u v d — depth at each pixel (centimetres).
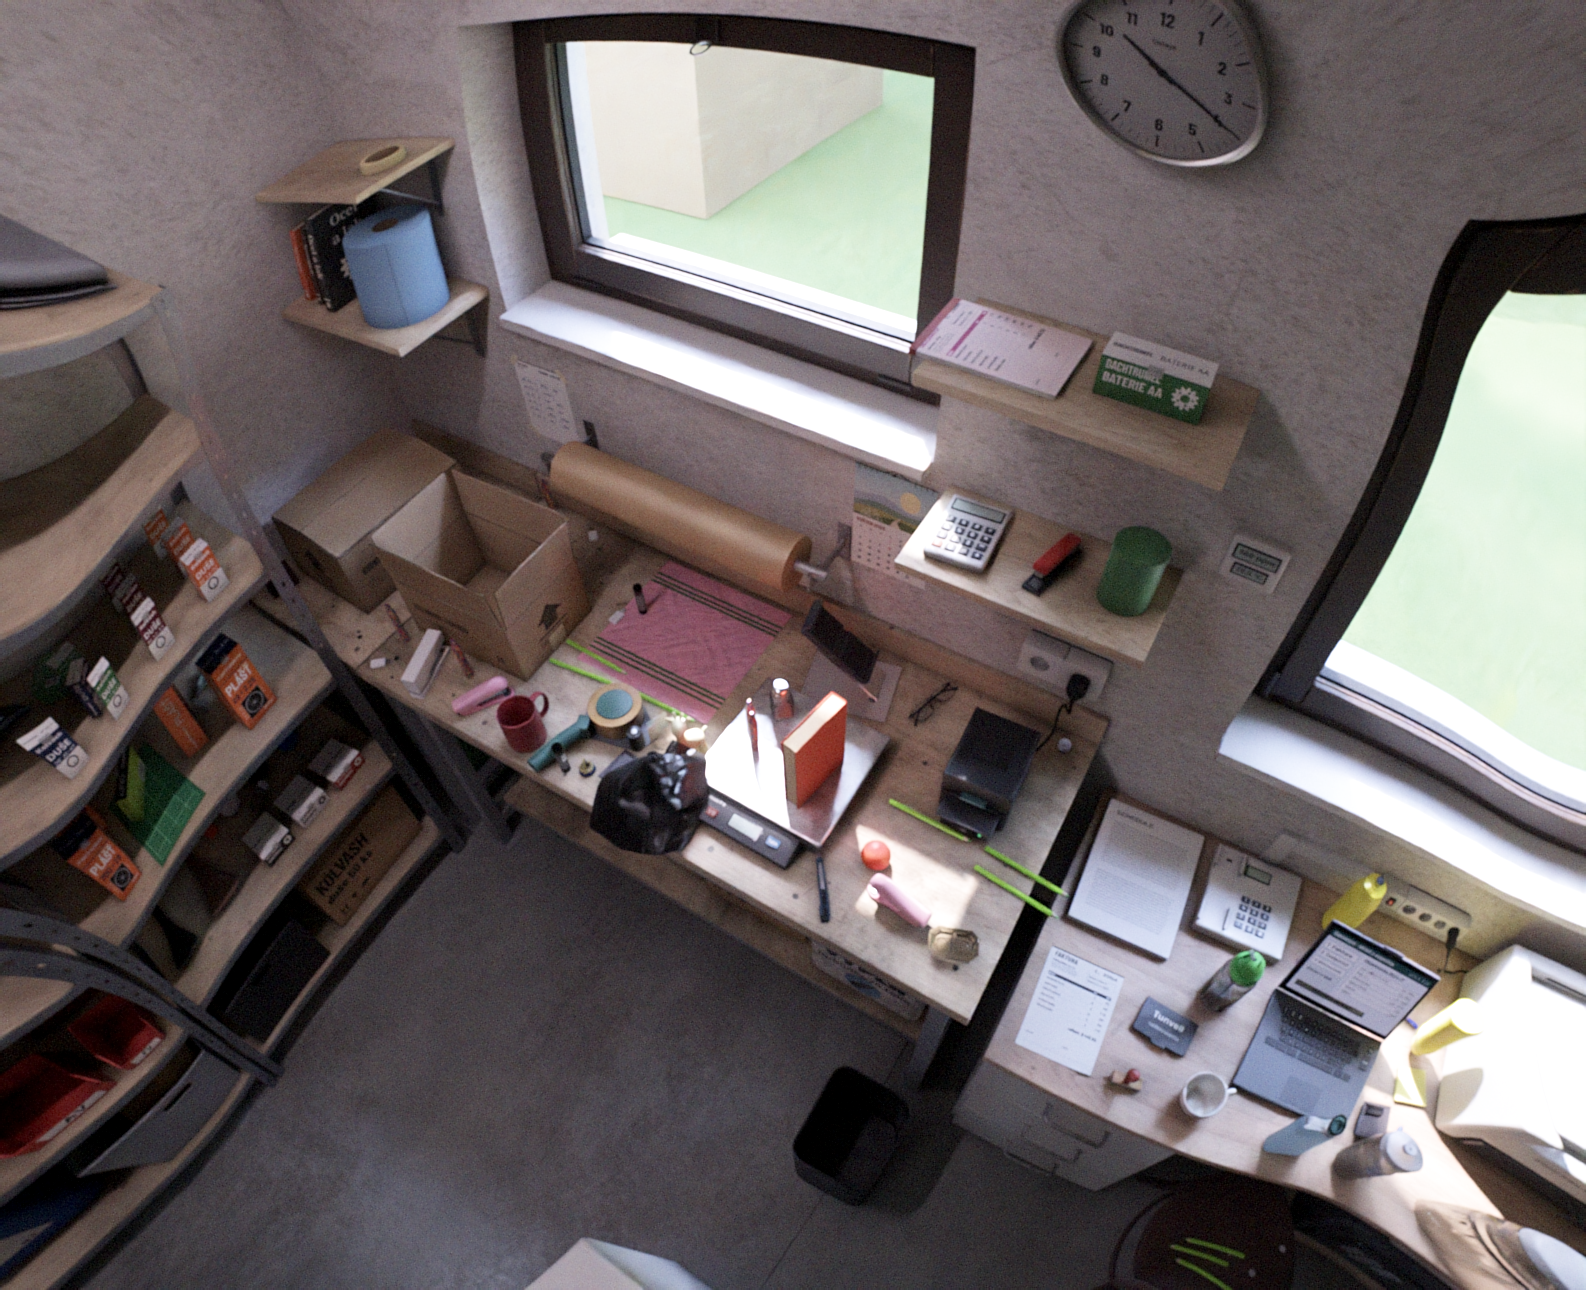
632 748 186.2
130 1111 187.5
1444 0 75.9
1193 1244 160.6
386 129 164.7
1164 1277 156.2
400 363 227.5
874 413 167.1
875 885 163.5
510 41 149.7
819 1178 196.6
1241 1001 168.7
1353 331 103.8
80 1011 182.5
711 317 178.5
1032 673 178.5
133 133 140.7
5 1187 165.1
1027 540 151.1
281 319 191.8
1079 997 170.5
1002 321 125.8
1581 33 75.5
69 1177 190.6
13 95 133.5
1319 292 103.1
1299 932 176.7
